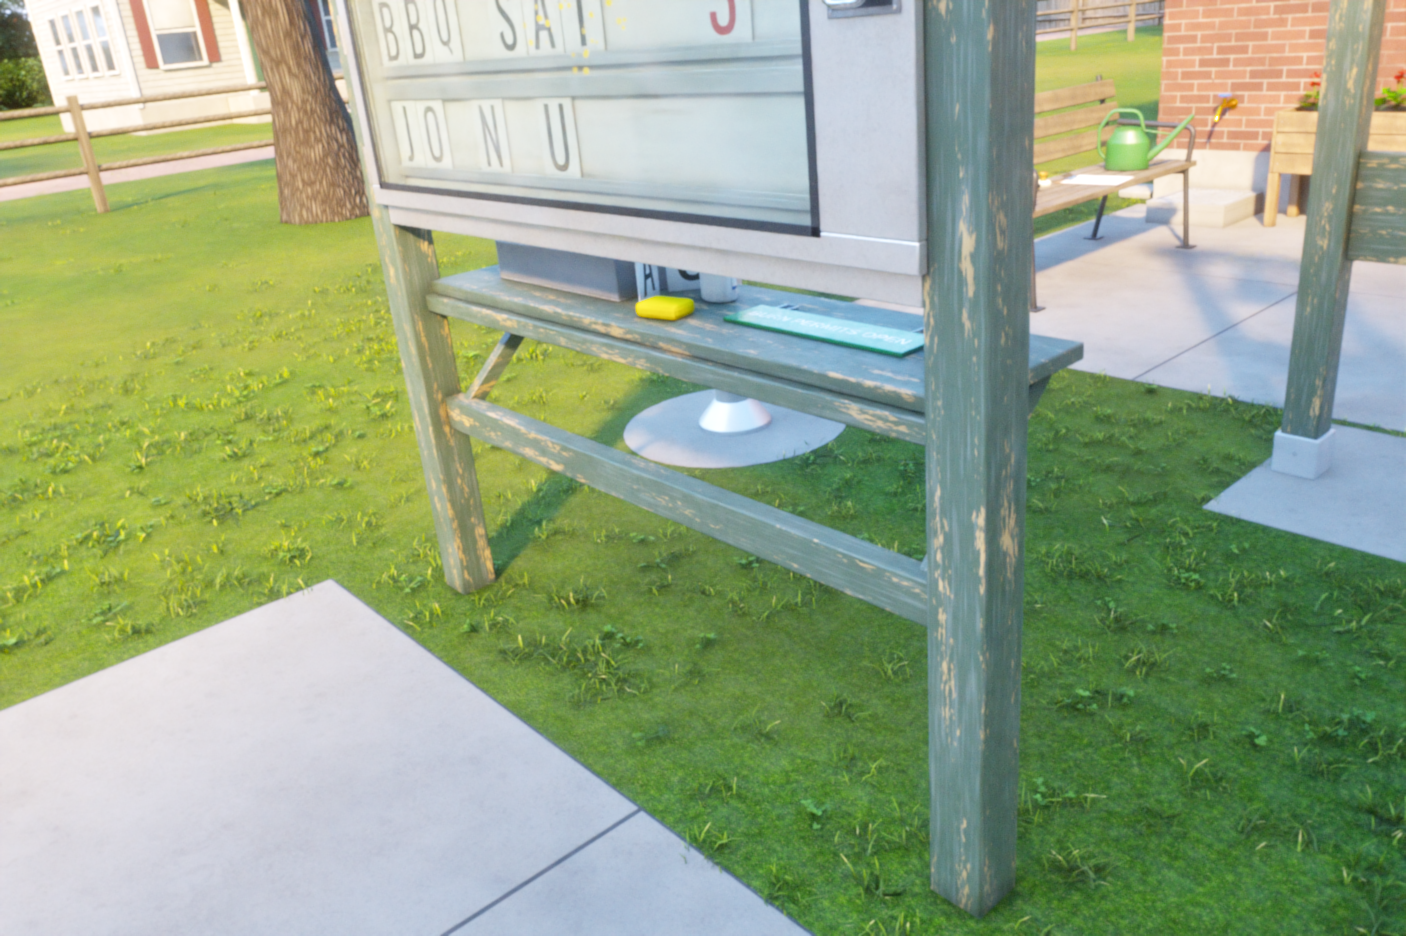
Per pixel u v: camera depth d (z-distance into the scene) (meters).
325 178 9.238
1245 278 5.050
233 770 2.238
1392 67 5.629
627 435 3.849
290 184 9.350
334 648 2.661
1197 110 6.451
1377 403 3.510
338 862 1.956
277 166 9.394
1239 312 4.564
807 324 1.910
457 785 2.131
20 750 2.370
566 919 1.784
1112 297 4.947
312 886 1.905
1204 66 6.339
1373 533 2.724
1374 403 3.512
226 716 2.425
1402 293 4.613
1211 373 3.908
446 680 2.484
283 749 2.291
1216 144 6.431
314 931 1.806
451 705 2.389
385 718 2.365
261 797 2.148
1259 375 3.845
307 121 9.138
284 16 8.847
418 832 2.013
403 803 2.094
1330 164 2.752
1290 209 6.161
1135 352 4.199
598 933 1.750
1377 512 2.824
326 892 1.889
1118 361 4.119
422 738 2.285
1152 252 5.677
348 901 1.864
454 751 2.234
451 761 2.204
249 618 2.842
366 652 2.631
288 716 2.404
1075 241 6.072
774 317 1.972
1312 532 2.757
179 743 2.344
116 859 2.013
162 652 2.716
